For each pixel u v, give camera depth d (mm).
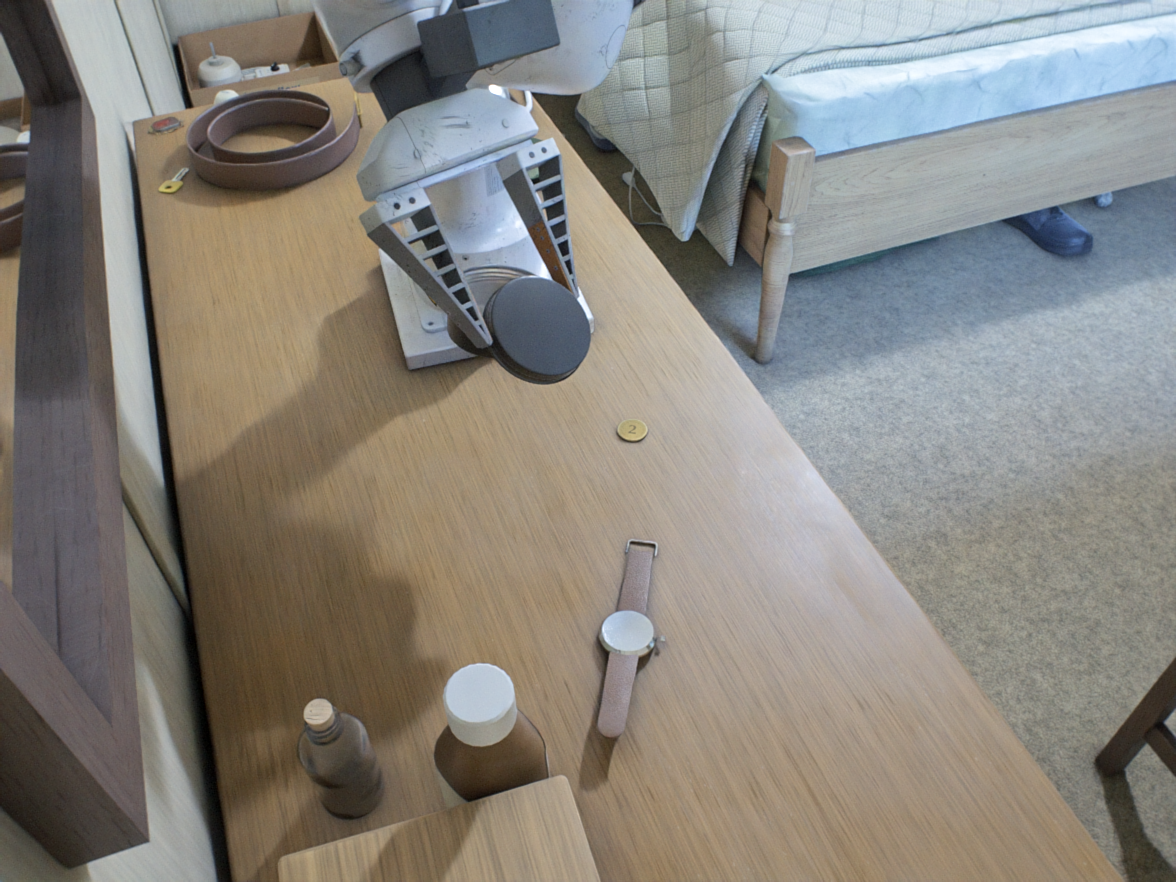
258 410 828
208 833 581
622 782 595
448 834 484
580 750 610
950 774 594
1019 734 1519
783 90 1748
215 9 3030
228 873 600
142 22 2005
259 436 806
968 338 2188
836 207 1901
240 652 662
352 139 1116
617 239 995
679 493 757
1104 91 1995
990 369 2115
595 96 2150
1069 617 1669
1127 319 2230
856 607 681
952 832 569
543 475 772
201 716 665
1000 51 1865
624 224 1013
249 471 779
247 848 568
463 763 501
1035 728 1526
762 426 806
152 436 795
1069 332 2199
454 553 719
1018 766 597
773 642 663
